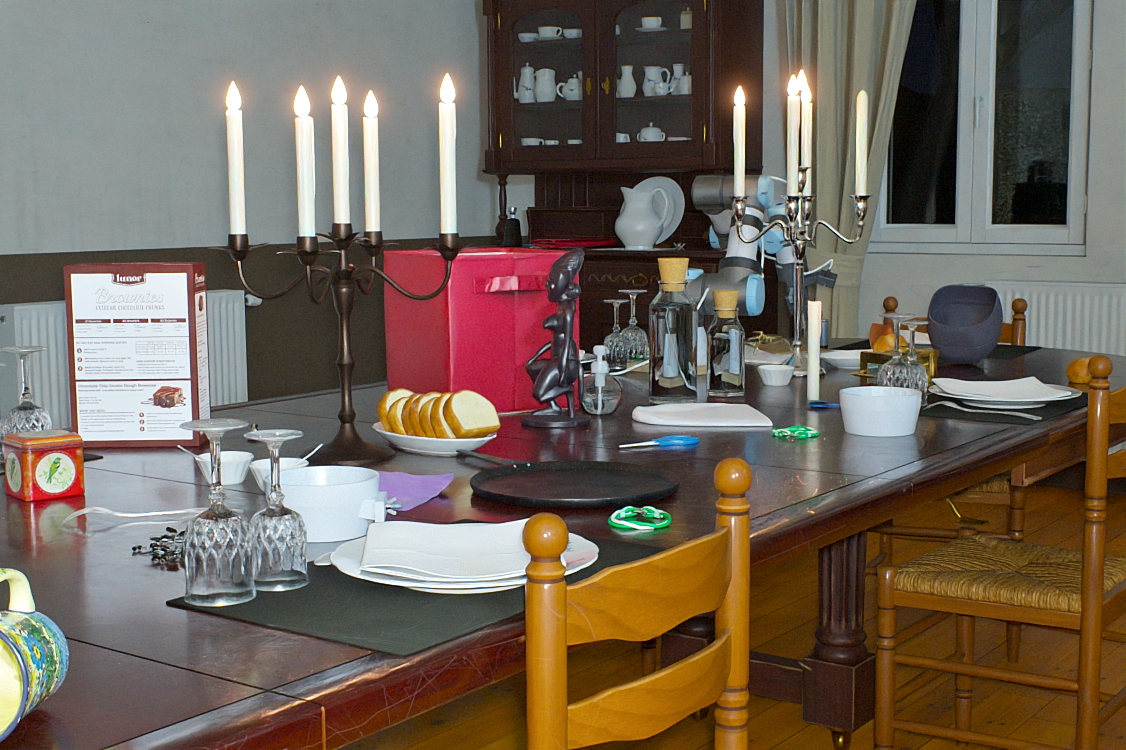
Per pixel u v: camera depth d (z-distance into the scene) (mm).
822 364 3460
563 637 1315
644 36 6520
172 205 5857
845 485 2012
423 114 6984
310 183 2061
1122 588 2731
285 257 6350
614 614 1358
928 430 2477
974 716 3357
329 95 6494
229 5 6019
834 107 6185
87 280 2334
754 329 6440
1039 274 5940
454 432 2248
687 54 6726
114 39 5592
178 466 2194
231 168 2237
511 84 6877
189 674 1230
